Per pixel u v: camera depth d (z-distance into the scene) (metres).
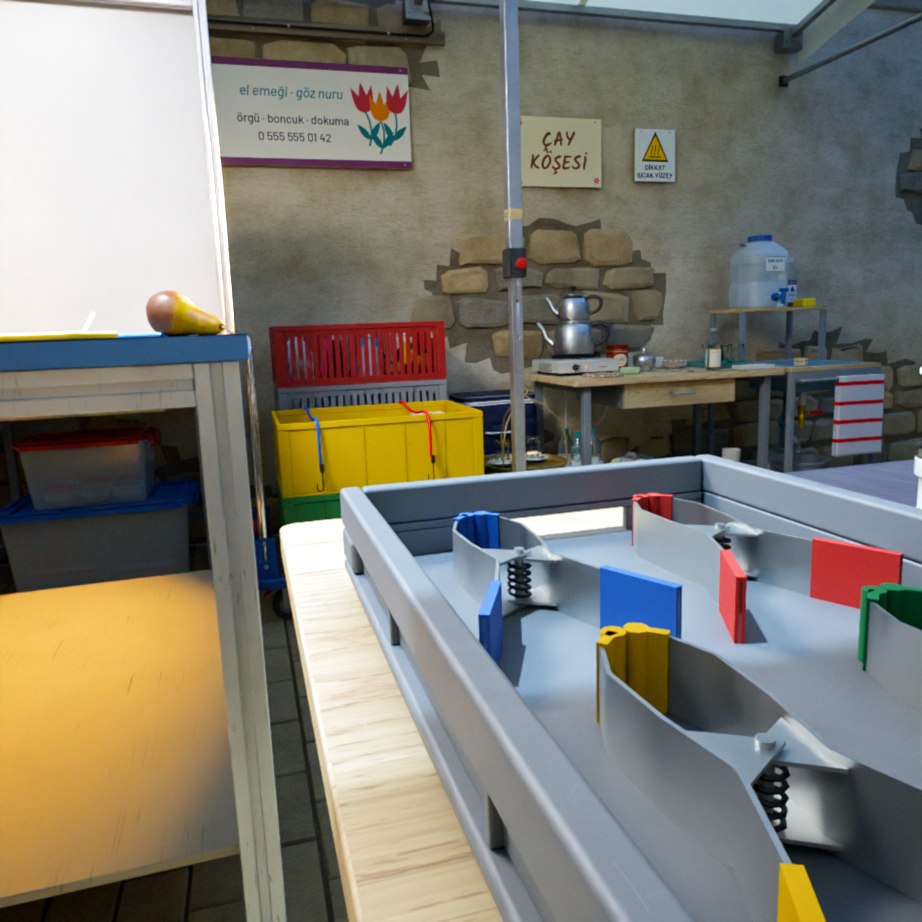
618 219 3.300
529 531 0.308
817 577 0.281
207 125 1.773
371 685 0.260
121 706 1.214
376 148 2.943
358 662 0.278
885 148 3.640
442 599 0.201
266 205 2.887
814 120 3.497
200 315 1.068
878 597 0.220
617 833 0.106
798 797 0.158
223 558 0.774
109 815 0.936
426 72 2.987
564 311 2.988
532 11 3.010
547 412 3.355
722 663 0.185
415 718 0.210
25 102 1.683
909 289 3.802
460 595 0.299
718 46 3.313
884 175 3.662
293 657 1.920
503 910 0.139
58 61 1.690
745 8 3.179
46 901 1.116
